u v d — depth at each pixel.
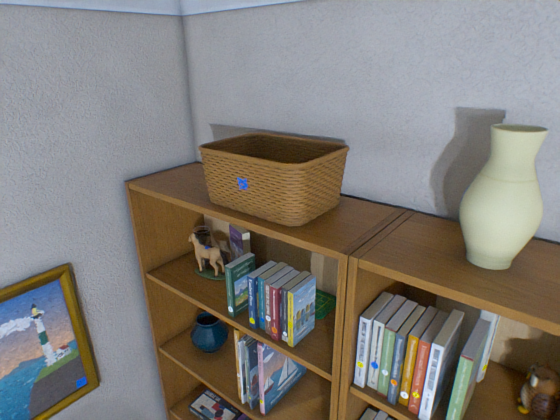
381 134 1.015
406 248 0.818
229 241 1.539
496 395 0.893
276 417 1.257
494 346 0.978
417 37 0.886
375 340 0.867
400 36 0.908
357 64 0.996
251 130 1.305
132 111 1.285
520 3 0.750
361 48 0.976
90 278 1.313
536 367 0.825
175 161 1.470
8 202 1.065
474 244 0.727
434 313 0.865
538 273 0.716
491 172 0.681
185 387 1.766
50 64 1.064
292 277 1.055
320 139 1.140
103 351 1.424
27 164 1.079
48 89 1.075
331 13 0.997
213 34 1.277
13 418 1.206
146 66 1.285
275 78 1.174
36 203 1.122
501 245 0.693
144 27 1.247
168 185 1.254
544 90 0.769
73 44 1.096
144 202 1.358
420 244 0.834
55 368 1.276
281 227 0.931
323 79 1.072
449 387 0.917
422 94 0.918
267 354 1.183
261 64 1.191
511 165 0.659
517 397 0.886
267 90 1.208
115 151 1.272
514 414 0.845
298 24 1.067
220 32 1.255
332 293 1.274
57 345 1.262
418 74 0.909
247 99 1.272
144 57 1.272
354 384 0.931
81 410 1.411
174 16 1.320
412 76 0.919
